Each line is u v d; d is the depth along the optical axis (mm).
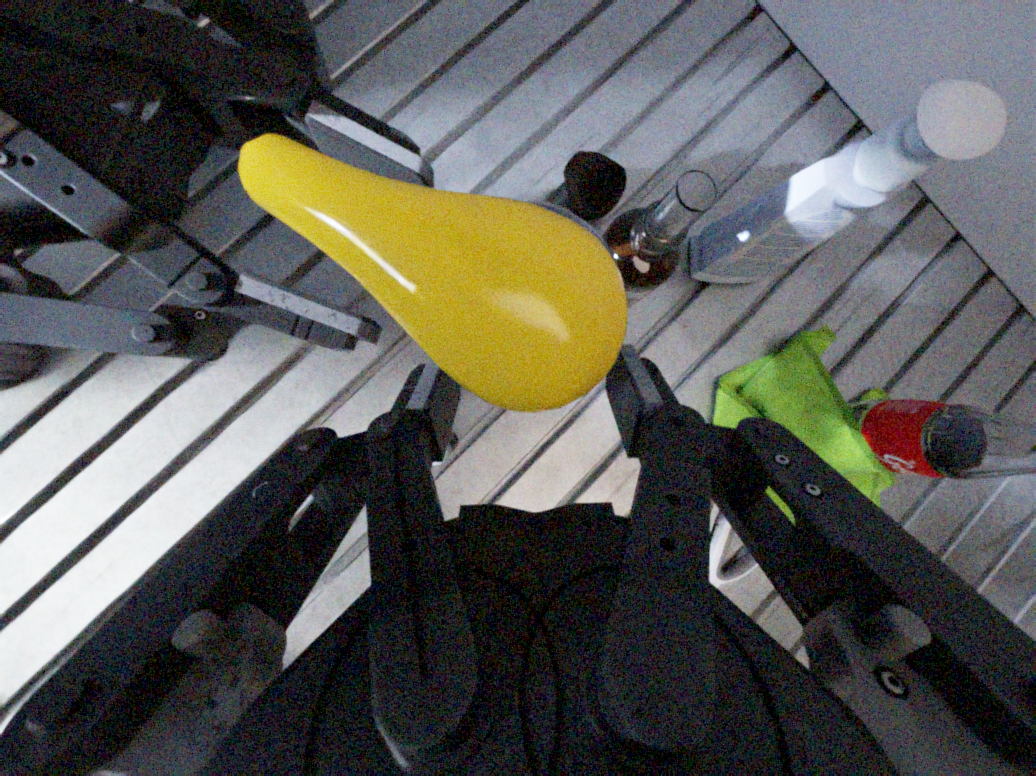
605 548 57
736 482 81
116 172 88
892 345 322
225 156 276
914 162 167
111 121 86
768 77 321
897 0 263
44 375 260
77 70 84
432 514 57
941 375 326
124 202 83
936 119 150
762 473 72
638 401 91
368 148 103
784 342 313
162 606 52
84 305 85
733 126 315
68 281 263
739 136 315
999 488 329
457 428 285
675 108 310
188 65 86
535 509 289
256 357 273
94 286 271
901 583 50
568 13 304
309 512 87
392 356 294
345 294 281
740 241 247
